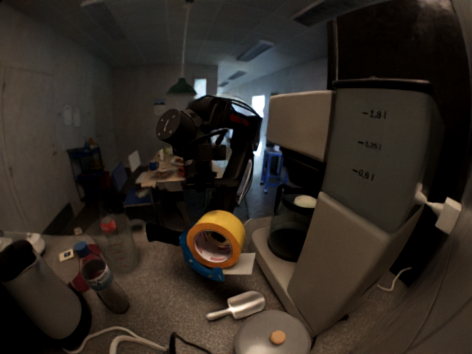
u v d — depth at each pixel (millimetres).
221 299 348
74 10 617
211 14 1492
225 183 336
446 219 166
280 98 292
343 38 468
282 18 1502
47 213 1144
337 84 170
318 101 206
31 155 913
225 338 251
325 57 2489
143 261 428
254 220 684
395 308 211
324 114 200
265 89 4832
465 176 226
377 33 325
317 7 1095
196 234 274
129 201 1570
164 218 2103
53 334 94
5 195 517
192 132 294
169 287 362
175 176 1563
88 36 1265
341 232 186
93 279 203
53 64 974
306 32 1755
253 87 5603
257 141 568
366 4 732
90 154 1842
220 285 388
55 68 1043
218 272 271
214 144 237
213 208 493
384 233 132
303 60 2953
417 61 238
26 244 134
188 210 2341
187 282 386
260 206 2559
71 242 410
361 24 365
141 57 2735
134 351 180
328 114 194
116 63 2729
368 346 121
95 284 206
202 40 2297
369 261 142
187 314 298
